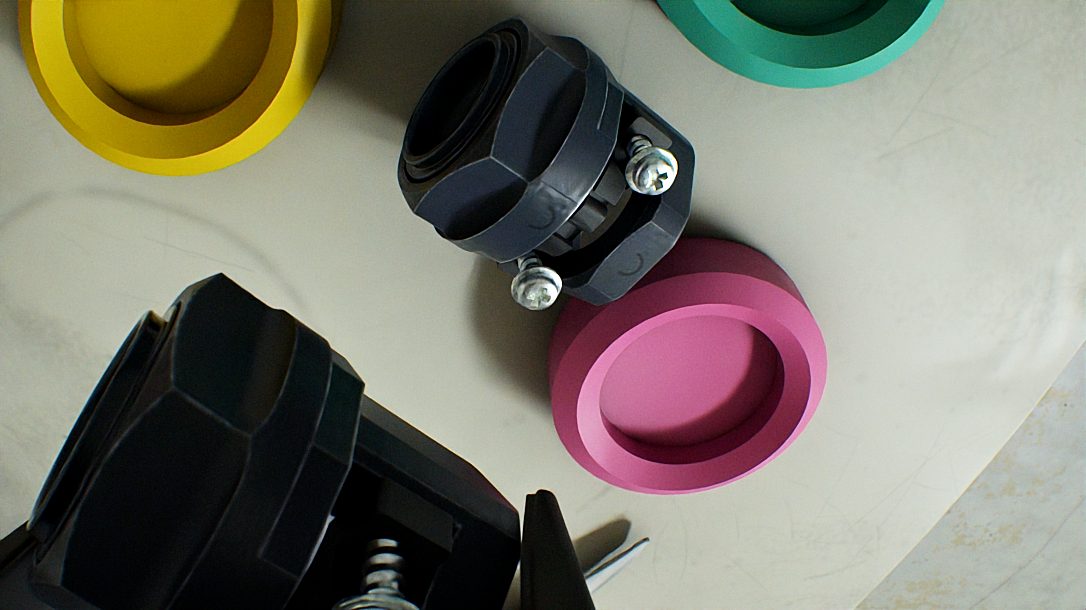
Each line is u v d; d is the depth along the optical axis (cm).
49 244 17.6
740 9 14.8
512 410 21.0
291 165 17.1
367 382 20.3
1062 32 15.9
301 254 18.3
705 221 18.4
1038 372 21.6
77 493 6.3
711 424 20.4
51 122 16.0
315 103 16.4
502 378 20.5
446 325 19.5
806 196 18.2
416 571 7.6
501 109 12.7
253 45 14.7
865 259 19.2
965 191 18.2
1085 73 16.5
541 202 13.3
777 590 26.1
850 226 18.6
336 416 7.5
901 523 24.7
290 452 6.8
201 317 7.3
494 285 19.0
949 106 17.0
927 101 16.9
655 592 25.6
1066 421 150.9
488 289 19.1
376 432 7.8
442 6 15.5
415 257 18.5
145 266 18.2
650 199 14.3
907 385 21.5
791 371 18.7
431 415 21.0
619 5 15.6
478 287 19.0
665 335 18.9
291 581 6.5
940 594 180.3
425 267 18.7
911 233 18.8
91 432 6.4
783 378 19.0
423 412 20.9
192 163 15.0
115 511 6.1
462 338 19.8
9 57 15.0
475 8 15.5
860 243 18.9
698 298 17.2
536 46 13.0
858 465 23.0
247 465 6.5
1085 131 17.4
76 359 19.5
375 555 7.3
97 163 16.7
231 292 8.0
